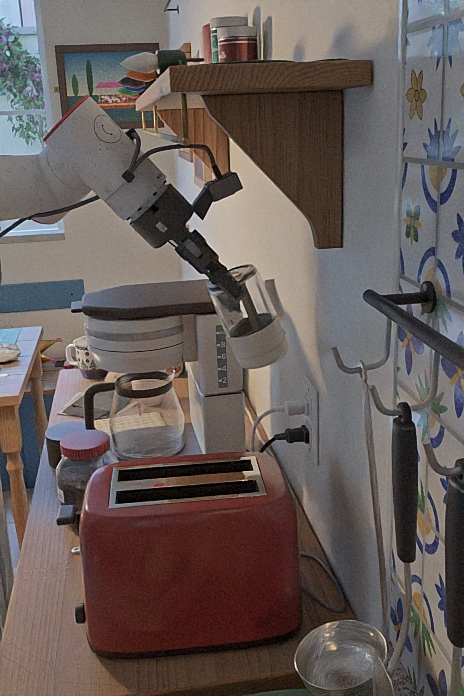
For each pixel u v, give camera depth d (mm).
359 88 767
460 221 555
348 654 714
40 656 892
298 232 1085
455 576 437
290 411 1071
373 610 870
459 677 464
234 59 1184
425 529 676
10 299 3378
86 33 3132
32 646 909
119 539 828
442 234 588
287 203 1141
